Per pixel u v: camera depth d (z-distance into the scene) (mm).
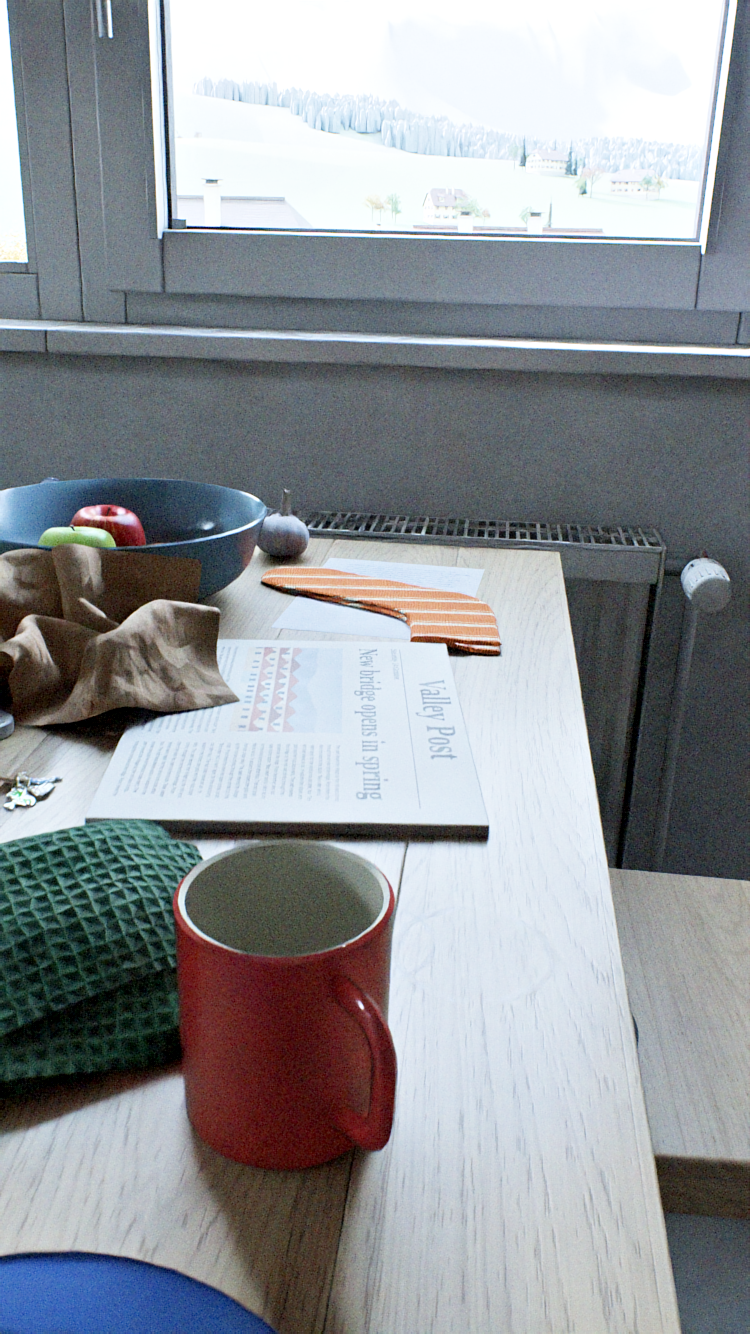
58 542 964
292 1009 377
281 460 1418
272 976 372
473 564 1184
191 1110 418
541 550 1290
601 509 1390
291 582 1081
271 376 1381
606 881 599
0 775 688
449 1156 416
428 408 1371
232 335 1337
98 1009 460
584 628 1320
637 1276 370
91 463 1450
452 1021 488
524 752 749
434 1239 381
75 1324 329
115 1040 452
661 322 1396
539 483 1388
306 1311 355
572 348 1294
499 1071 459
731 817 1518
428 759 717
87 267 1459
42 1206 390
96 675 757
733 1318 1173
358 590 1061
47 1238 378
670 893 1119
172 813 639
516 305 1410
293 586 1068
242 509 1089
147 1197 395
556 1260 375
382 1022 361
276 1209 391
